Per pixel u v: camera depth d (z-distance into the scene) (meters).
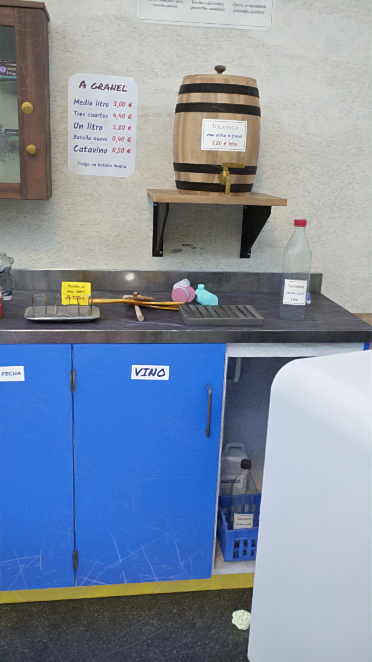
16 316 1.611
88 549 1.709
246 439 2.198
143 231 1.934
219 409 1.639
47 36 1.702
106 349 1.543
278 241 2.007
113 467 1.644
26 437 1.583
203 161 1.634
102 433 1.610
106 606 1.810
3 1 1.537
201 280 1.990
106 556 1.724
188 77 1.630
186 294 1.808
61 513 1.663
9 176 1.818
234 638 1.711
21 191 1.683
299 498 1.285
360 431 1.098
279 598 1.396
